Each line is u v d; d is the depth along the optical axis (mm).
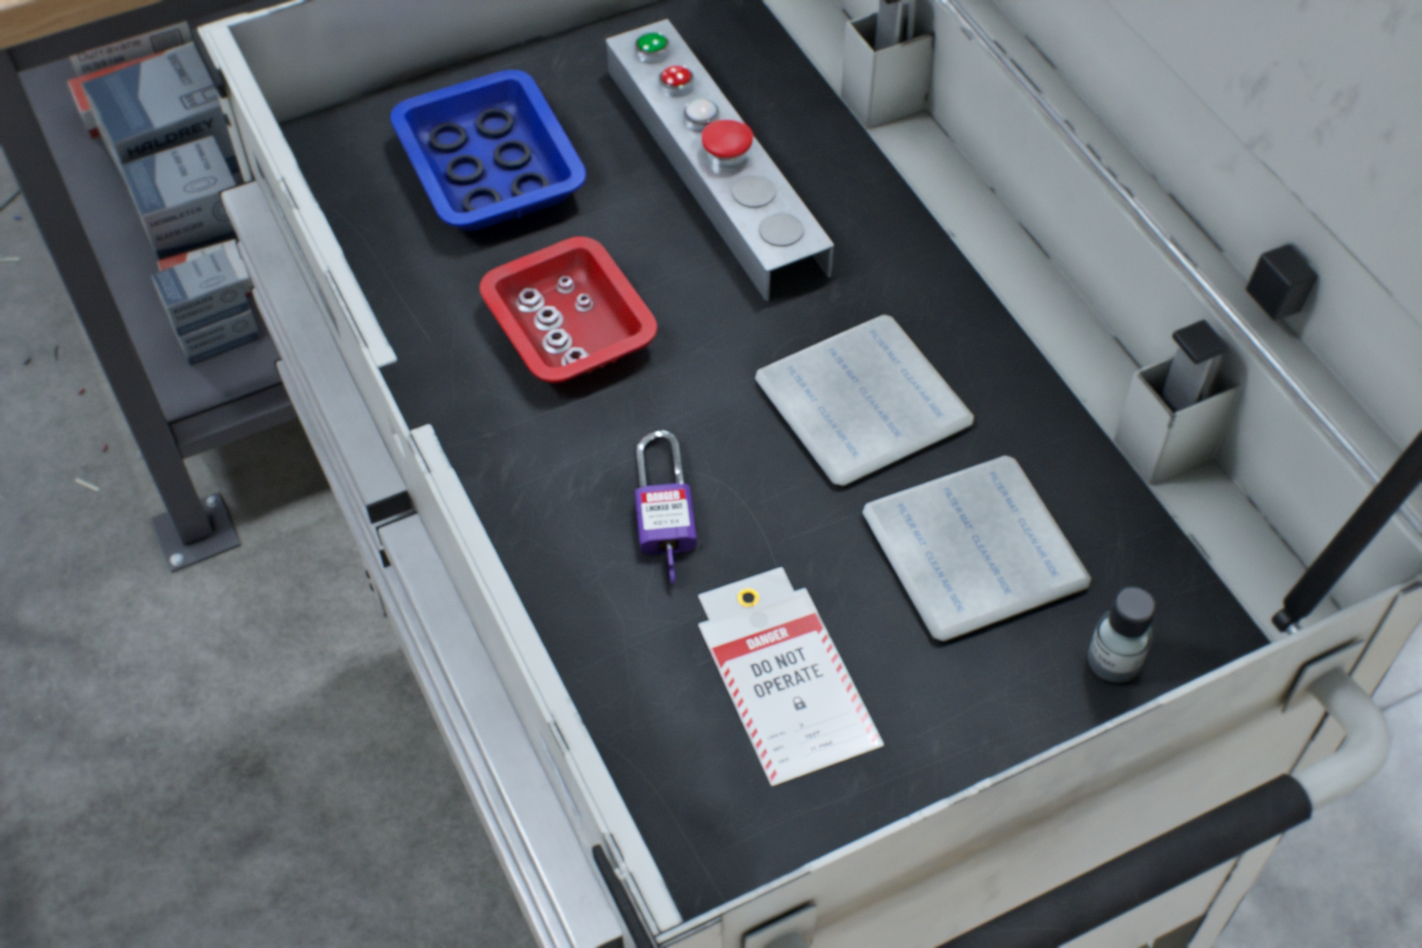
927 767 1107
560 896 1068
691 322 1324
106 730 2082
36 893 1964
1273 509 1206
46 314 2464
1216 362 1203
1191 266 1204
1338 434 1119
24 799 2031
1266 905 1948
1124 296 1282
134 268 2247
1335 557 1033
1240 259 1197
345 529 2248
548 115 1413
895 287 1343
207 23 2523
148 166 2214
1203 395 1234
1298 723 1171
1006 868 1116
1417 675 2116
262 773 2048
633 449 1254
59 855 1990
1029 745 1116
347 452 1265
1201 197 1213
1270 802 1024
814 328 1319
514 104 1452
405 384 1290
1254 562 1198
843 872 978
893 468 1243
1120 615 1087
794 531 1212
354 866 1980
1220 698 1053
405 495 1246
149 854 1990
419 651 1305
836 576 1191
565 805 1079
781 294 1339
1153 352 1274
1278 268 1129
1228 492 1232
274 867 1980
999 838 1062
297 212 1245
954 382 1288
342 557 2223
